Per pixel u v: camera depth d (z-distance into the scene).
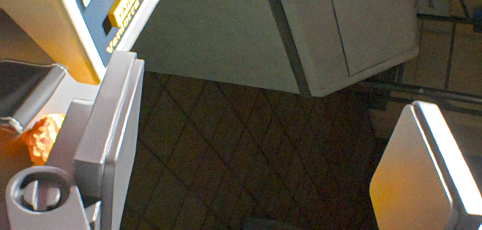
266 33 1.154
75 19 0.267
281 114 2.652
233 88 2.196
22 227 0.076
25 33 0.317
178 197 1.973
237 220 2.425
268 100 2.499
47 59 0.337
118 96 0.103
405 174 0.122
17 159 0.328
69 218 0.080
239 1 1.105
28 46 0.321
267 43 1.182
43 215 0.079
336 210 3.754
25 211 0.079
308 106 2.950
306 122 2.963
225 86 2.137
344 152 3.682
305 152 3.025
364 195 4.391
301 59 1.177
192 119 1.970
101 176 0.089
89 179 0.089
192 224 2.090
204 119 2.042
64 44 0.287
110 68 0.110
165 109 1.815
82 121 0.107
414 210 0.114
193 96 1.951
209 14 1.184
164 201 1.898
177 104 1.872
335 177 3.598
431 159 0.110
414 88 1.671
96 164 0.087
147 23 1.316
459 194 0.100
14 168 0.327
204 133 2.059
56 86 0.268
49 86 0.266
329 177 3.483
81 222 0.079
